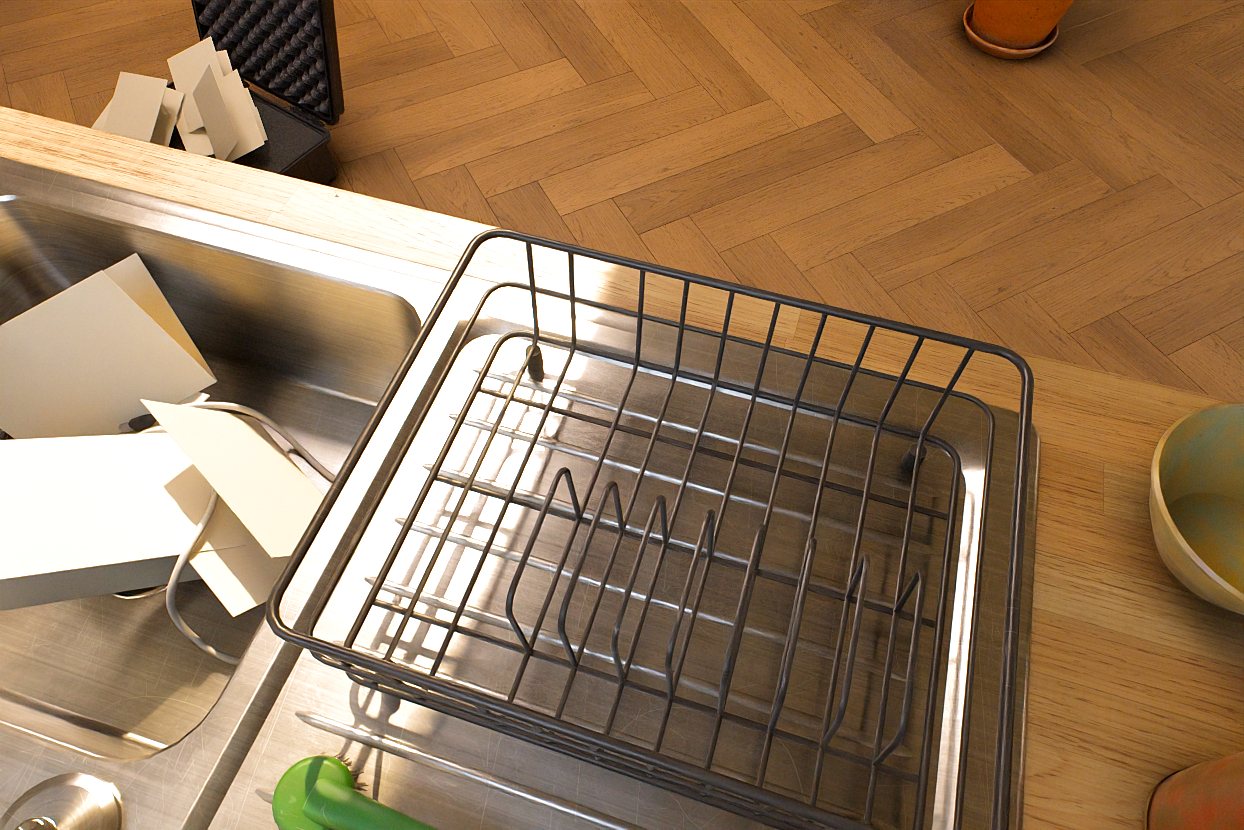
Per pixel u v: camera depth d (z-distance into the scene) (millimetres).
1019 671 507
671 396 623
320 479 771
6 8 2413
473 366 637
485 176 2056
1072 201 2014
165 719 657
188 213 712
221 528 677
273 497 680
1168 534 499
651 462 593
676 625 427
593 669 492
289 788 442
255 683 503
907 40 2358
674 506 546
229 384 827
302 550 421
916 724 497
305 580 538
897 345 644
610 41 2353
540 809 472
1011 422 603
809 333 651
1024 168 2076
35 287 792
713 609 535
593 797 475
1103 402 617
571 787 478
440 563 551
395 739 492
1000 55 2305
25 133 771
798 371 627
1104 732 492
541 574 547
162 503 668
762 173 2066
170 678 674
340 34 2363
